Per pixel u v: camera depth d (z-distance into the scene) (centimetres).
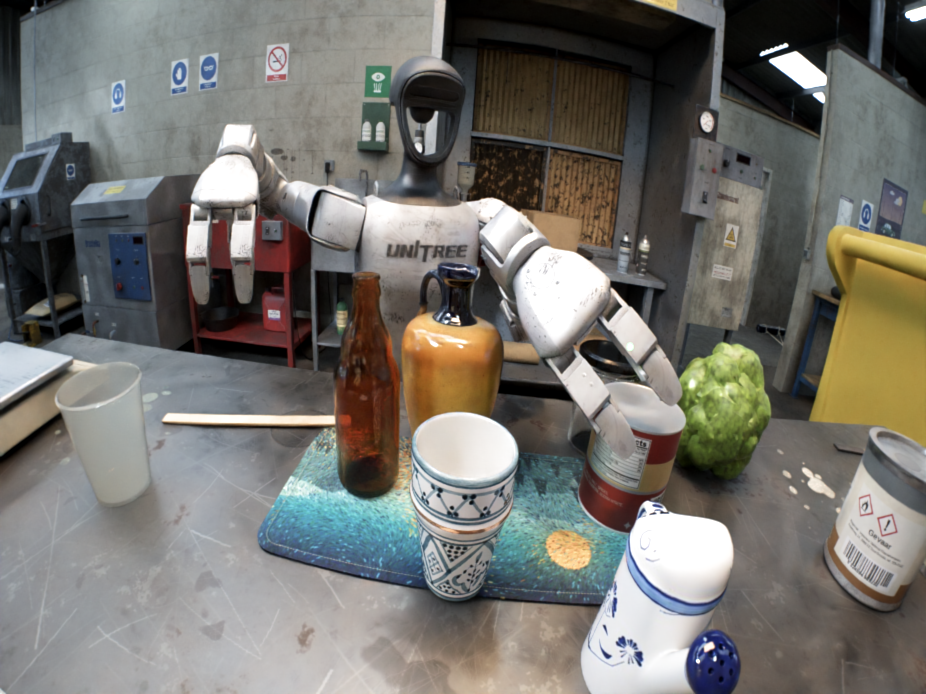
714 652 14.1
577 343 34.0
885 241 100.6
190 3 240.6
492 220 40.1
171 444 40.6
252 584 27.8
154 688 18.5
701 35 159.7
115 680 17.9
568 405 59.9
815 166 452.5
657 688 17.8
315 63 258.1
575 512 39.2
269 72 259.7
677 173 194.2
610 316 34.4
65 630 19.0
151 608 23.3
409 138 56.3
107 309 229.8
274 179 61.3
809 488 42.7
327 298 311.2
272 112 269.2
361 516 36.2
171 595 24.9
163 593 24.8
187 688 19.4
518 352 243.8
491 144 241.1
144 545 28.0
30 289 286.7
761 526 37.1
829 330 299.2
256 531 32.6
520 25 215.9
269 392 54.3
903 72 416.1
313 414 50.9
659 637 19.2
